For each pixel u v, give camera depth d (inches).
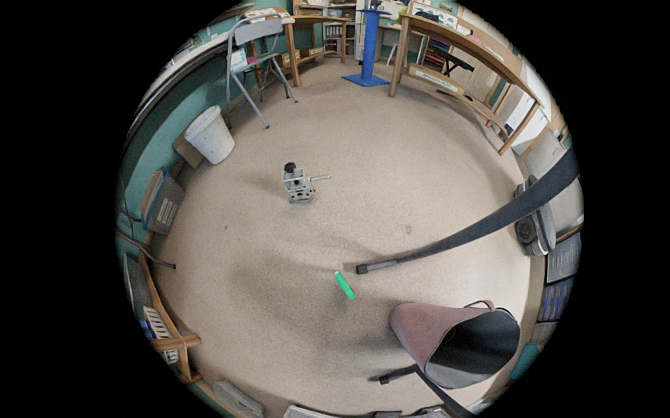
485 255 20.69
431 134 32.10
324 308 17.95
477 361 7.14
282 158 27.20
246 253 20.16
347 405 10.46
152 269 14.20
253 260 19.85
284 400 9.79
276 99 38.32
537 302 12.95
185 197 23.70
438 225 22.82
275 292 18.35
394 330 15.52
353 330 16.83
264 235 21.42
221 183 25.05
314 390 11.90
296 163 26.68
